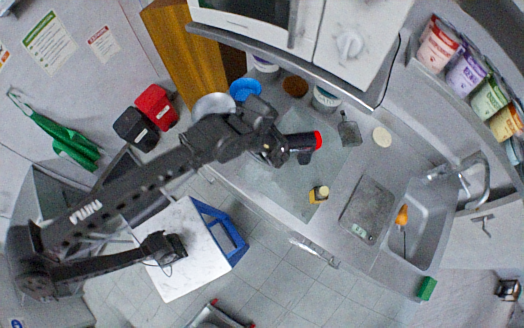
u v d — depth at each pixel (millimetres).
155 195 1467
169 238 561
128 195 204
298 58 342
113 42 969
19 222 617
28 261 80
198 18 381
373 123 727
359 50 215
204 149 279
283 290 1219
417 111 556
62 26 533
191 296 1194
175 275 554
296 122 729
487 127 218
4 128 408
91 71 947
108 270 270
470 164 379
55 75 684
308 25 252
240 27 341
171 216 639
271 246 1362
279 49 354
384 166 651
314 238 565
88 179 1380
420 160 655
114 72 1139
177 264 570
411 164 650
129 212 1404
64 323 561
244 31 345
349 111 750
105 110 1252
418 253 592
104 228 1386
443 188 598
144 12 663
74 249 1100
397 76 521
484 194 265
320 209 601
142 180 221
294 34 243
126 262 316
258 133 395
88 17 666
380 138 682
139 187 214
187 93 1306
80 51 773
